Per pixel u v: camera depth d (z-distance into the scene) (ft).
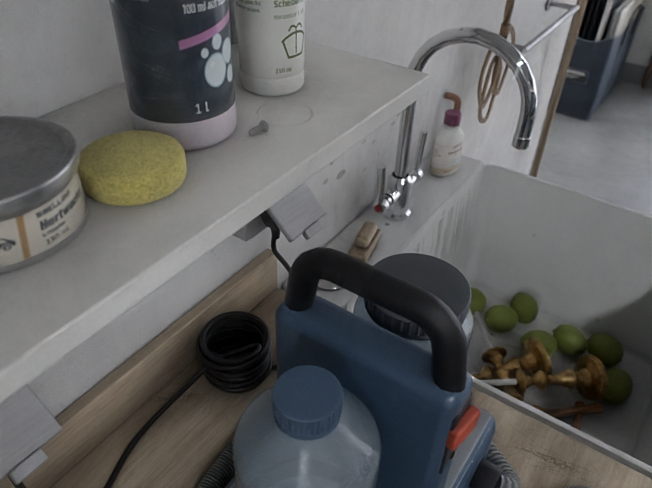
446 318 1.334
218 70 1.399
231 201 1.319
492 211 4.264
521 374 3.623
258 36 1.628
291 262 3.143
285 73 1.700
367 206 3.693
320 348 1.577
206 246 1.259
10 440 1.521
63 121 1.595
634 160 9.844
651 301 3.891
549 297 4.316
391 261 1.819
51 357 1.013
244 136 1.553
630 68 12.226
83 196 1.239
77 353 2.085
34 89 1.585
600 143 10.275
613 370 3.770
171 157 1.321
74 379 2.121
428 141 4.146
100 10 1.660
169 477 2.173
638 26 11.767
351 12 2.722
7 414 1.535
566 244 4.052
